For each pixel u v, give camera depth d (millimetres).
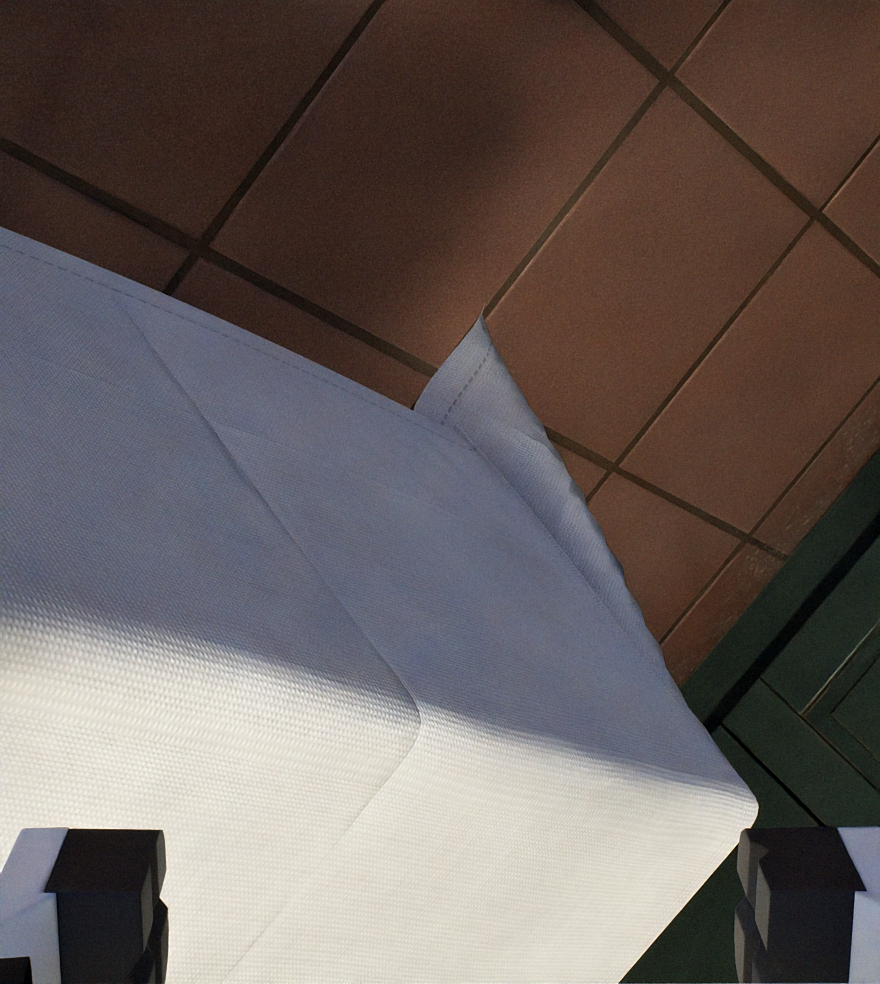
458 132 1363
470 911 407
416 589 411
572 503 552
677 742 463
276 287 1351
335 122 1285
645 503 1830
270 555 363
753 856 190
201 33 1173
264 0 1187
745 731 1996
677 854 455
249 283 1331
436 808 370
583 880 432
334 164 1309
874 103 1650
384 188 1353
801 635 1987
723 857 474
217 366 436
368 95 1288
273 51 1216
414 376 1502
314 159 1294
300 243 1336
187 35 1168
